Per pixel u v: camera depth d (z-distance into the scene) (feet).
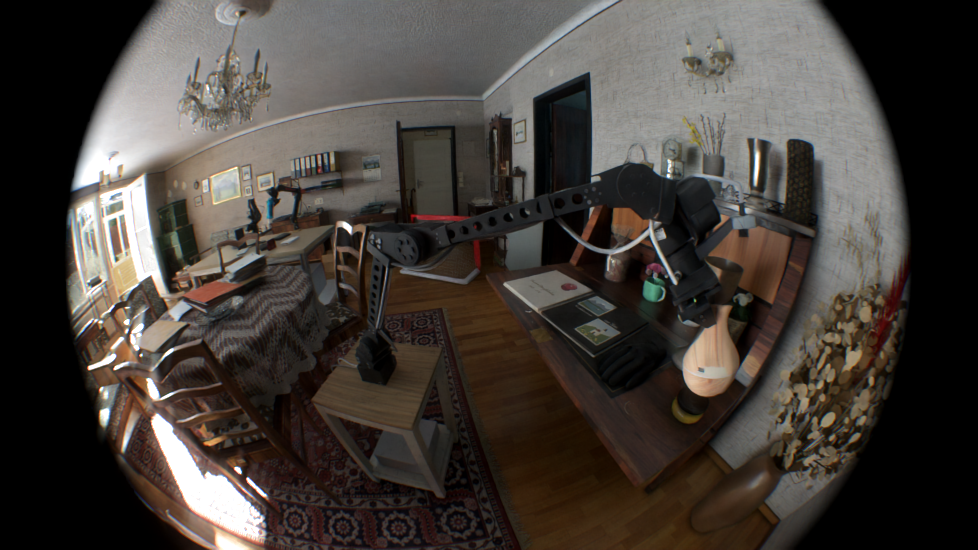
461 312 7.811
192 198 8.715
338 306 4.750
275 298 3.142
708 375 0.801
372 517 2.154
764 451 1.447
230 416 1.300
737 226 0.740
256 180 10.387
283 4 2.118
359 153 11.979
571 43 4.959
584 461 3.157
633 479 1.013
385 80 8.568
